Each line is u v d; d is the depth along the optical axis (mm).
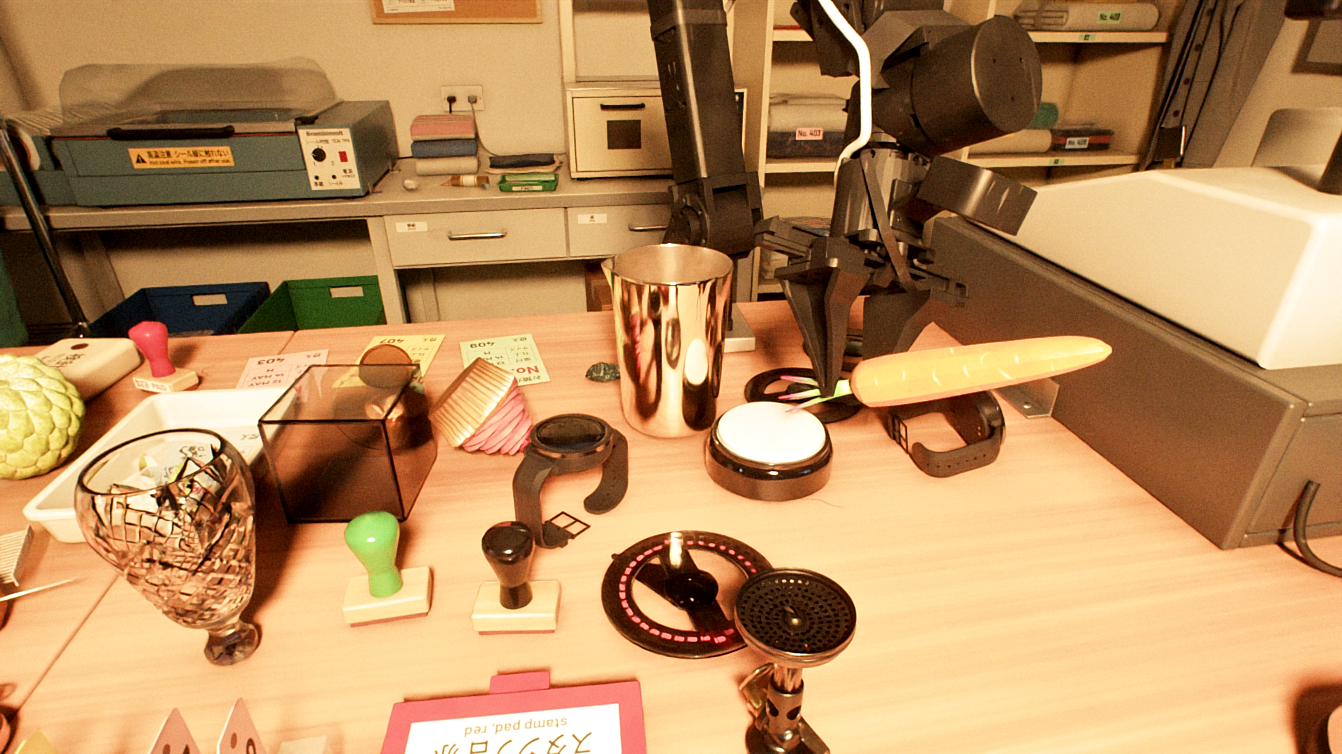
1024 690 349
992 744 323
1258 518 429
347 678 352
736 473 478
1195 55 1832
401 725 309
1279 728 331
